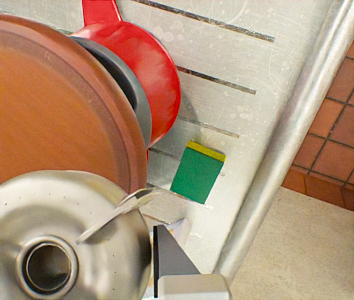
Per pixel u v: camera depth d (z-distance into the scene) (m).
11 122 0.260
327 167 1.334
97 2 0.393
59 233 0.132
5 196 0.129
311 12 0.348
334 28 0.321
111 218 0.119
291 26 0.360
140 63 0.350
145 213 0.547
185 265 0.110
